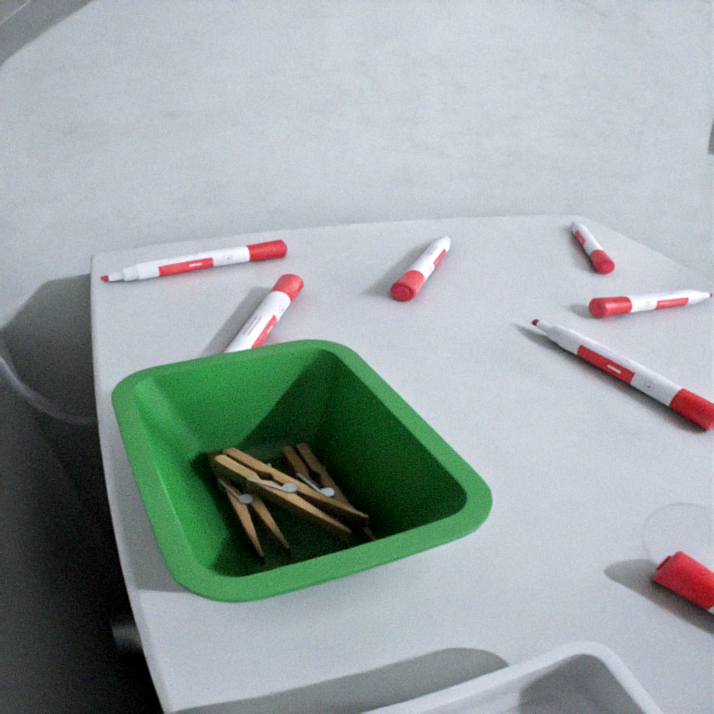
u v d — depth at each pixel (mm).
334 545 227
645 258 548
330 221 651
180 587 208
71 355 657
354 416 249
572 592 205
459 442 291
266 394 268
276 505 246
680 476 264
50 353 644
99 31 414
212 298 429
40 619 413
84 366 674
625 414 312
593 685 152
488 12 508
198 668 174
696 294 442
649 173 748
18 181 494
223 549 206
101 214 553
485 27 522
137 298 429
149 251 516
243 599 148
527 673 149
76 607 549
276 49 485
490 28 524
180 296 432
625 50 583
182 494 205
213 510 237
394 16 489
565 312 425
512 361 361
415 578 215
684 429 299
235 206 600
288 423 278
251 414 268
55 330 627
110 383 330
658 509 244
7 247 537
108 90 462
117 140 503
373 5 474
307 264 489
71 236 557
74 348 652
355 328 393
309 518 224
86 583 649
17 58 403
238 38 465
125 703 533
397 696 165
